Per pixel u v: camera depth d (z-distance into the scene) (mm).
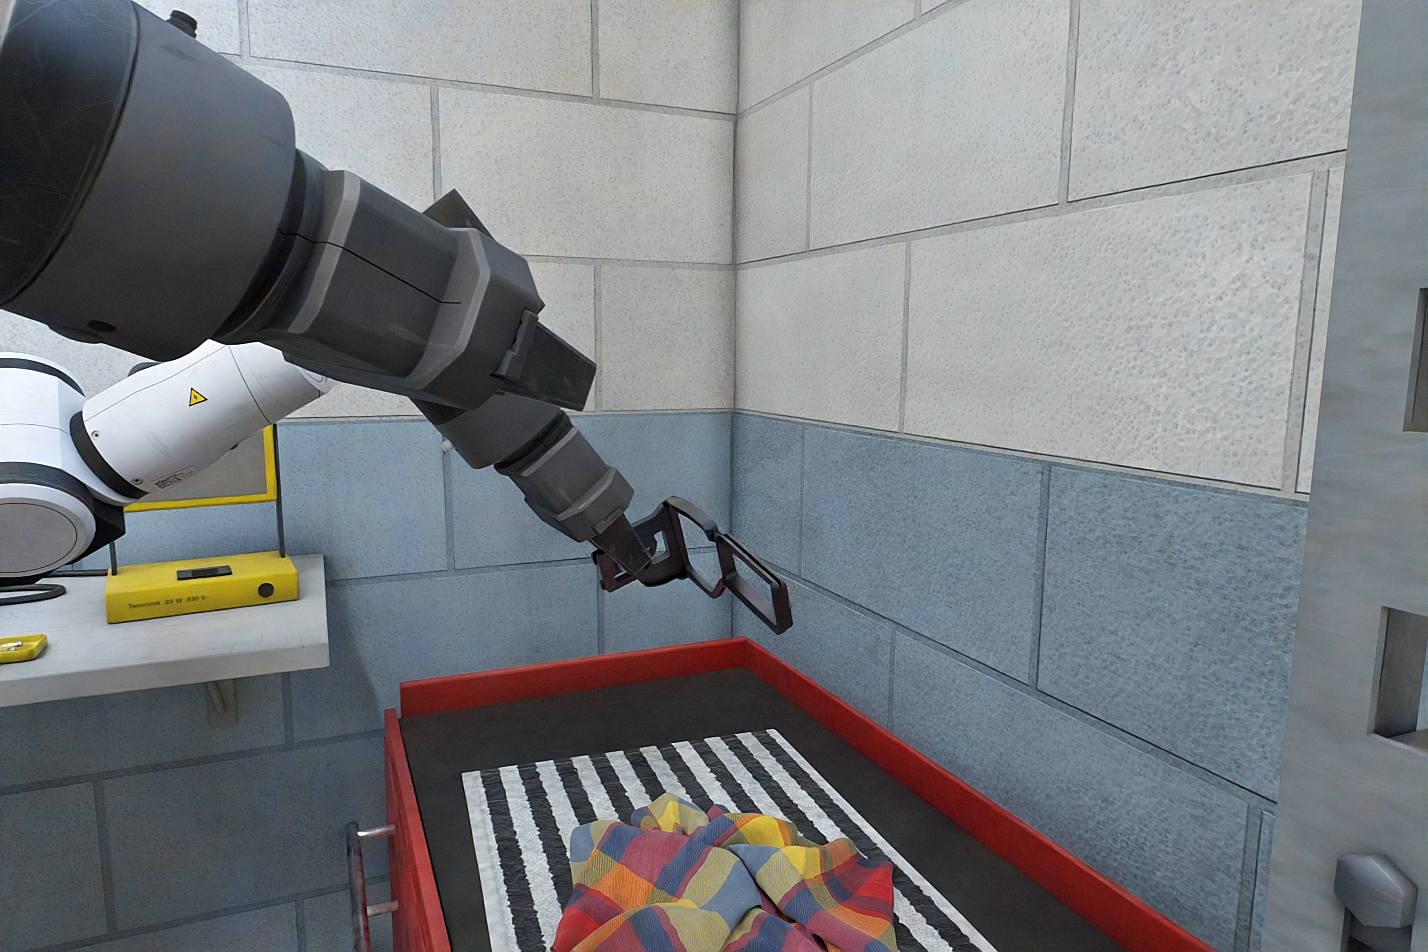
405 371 282
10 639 739
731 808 788
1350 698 149
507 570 1182
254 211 234
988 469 801
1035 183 732
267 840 1108
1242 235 573
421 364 281
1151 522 647
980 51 783
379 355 273
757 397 1211
